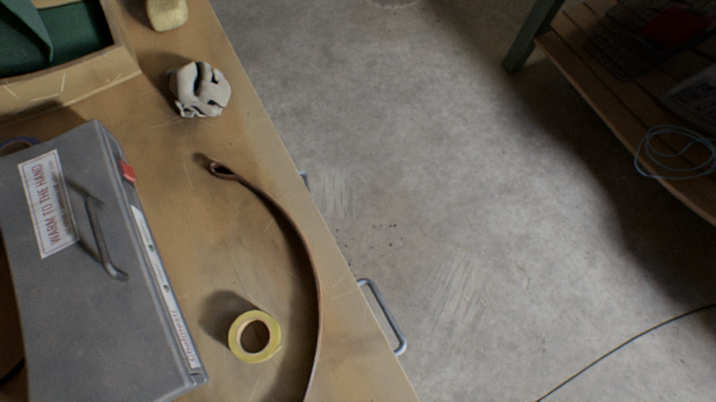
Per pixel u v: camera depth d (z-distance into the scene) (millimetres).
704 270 1308
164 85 543
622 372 1181
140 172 490
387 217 1376
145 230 431
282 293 434
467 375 1181
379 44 1680
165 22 564
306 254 451
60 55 519
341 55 1656
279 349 409
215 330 418
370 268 1306
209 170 492
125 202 411
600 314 1247
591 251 1330
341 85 1596
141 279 370
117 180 419
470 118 1537
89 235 387
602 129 1525
